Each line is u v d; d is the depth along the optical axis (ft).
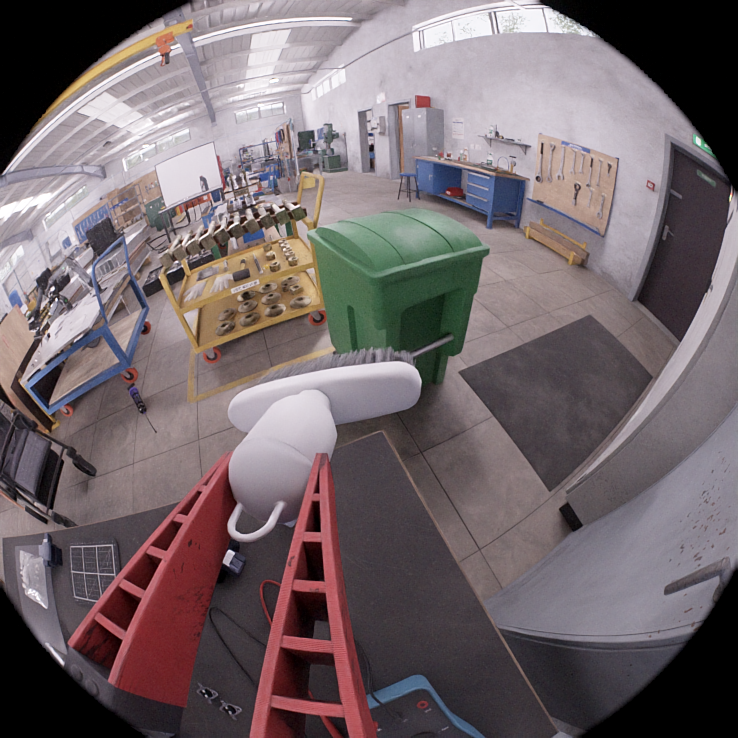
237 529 0.964
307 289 6.070
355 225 2.852
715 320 0.706
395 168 18.030
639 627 0.281
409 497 1.039
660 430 1.440
